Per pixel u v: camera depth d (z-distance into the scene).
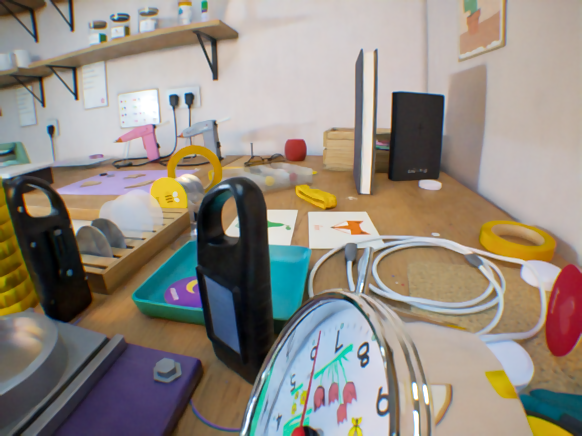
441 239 0.371
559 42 0.321
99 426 0.129
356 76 0.660
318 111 1.106
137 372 0.172
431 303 0.242
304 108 1.111
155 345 0.216
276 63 1.072
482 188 0.605
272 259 0.342
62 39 1.153
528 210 0.423
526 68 0.402
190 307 0.231
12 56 1.073
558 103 0.334
